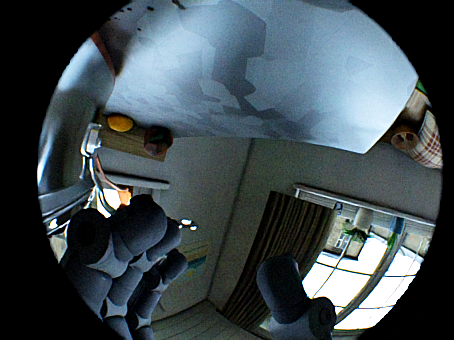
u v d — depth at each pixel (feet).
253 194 2.579
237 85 0.213
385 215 1.115
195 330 1.158
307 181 1.981
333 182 1.695
